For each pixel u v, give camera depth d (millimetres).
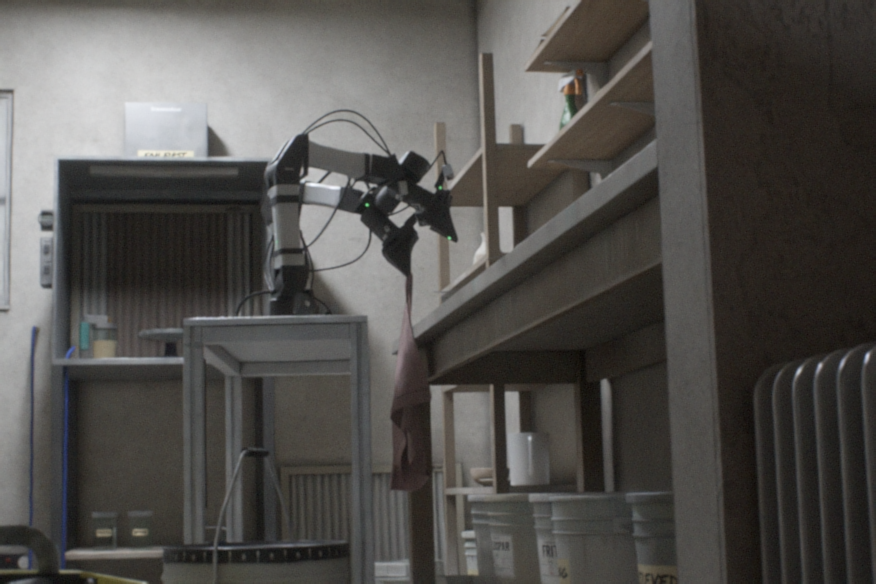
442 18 5540
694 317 1232
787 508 1086
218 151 5311
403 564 4729
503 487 3824
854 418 984
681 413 1266
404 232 3491
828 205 1221
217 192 5113
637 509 2245
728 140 1213
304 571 2285
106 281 5031
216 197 5109
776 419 1096
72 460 5006
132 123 5018
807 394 1061
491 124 3966
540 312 2374
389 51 5483
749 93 1223
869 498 942
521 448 3932
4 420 5037
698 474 1223
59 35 5269
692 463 1238
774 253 1206
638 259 1855
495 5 5219
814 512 1049
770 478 1127
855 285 1215
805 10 1244
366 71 5456
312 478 5184
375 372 5295
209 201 5246
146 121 5028
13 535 1544
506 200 4660
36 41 5251
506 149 3963
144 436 5115
